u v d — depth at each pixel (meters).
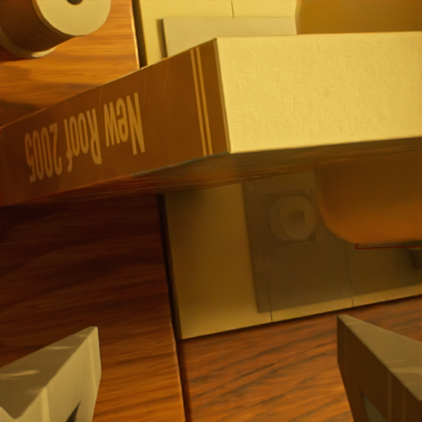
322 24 0.394
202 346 0.468
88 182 0.321
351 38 0.273
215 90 0.255
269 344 0.486
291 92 0.263
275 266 0.489
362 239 0.400
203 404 0.466
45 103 0.438
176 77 0.270
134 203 0.456
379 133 0.275
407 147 0.329
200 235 0.469
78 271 0.440
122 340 0.448
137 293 0.453
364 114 0.273
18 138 0.366
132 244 0.454
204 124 0.261
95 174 0.317
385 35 0.278
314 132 0.265
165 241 0.464
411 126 0.280
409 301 0.532
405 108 0.280
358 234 0.398
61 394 0.185
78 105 0.322
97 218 0.446
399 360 0.180
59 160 0.338
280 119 0.261
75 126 0.325
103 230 0.447
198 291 0.467
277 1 0.500
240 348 0.478
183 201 0.466
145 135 0.288
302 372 0.495
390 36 0.279
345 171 0.392
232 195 0.479
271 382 0.485
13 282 0.425
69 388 0.190
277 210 0.498
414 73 0.282
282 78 0.262
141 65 0.466
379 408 0.183
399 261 0.527
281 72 0.262
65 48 0.444
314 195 0.512
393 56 0.279
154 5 0.465
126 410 0.447
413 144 0.316
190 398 0.463
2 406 0.166
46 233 0.434
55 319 0.433
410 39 0.282
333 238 0.516
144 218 0.458
